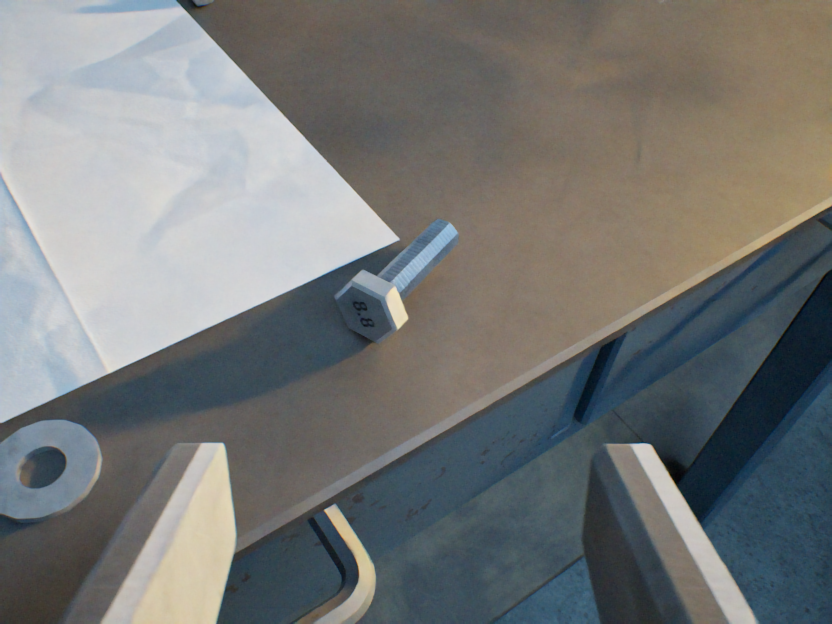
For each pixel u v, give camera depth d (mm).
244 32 290
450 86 274
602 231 230
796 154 259
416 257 202
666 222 234
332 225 224
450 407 187
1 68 266
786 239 329
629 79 283
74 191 228
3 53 272
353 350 196
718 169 252
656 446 992
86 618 79
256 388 187
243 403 185
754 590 1080
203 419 181
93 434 177
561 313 208
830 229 326
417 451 183
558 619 1040
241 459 175
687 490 916
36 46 276
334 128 255
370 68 279
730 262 226
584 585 1072
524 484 947
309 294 208
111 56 274
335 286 210
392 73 278
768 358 721
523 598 858
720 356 1093
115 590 83
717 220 236
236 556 164
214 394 186
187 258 213
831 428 1262
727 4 323
